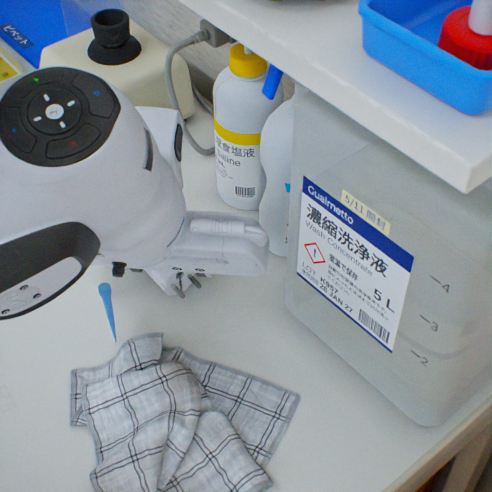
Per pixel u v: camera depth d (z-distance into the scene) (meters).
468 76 0.348
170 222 0.571
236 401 0.663
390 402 0.663
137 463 0.603
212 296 0.742
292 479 0.617
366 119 0.386
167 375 0.637
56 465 0.625
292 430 0.646
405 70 0.382
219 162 0.788
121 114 0.459
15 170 0.444
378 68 0.395
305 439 0.640
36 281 0.491
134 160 0.475
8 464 0.626
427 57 0.365
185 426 0.619
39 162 0.439
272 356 0.696
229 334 0.712
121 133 0.457
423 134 0.360
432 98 0.378
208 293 0.745
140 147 0.479
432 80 0.371
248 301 0.738
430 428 0.647
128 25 0.829
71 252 0.486
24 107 0.449
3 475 0.620
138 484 0.601
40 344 0.705
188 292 0.746
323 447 0.635
